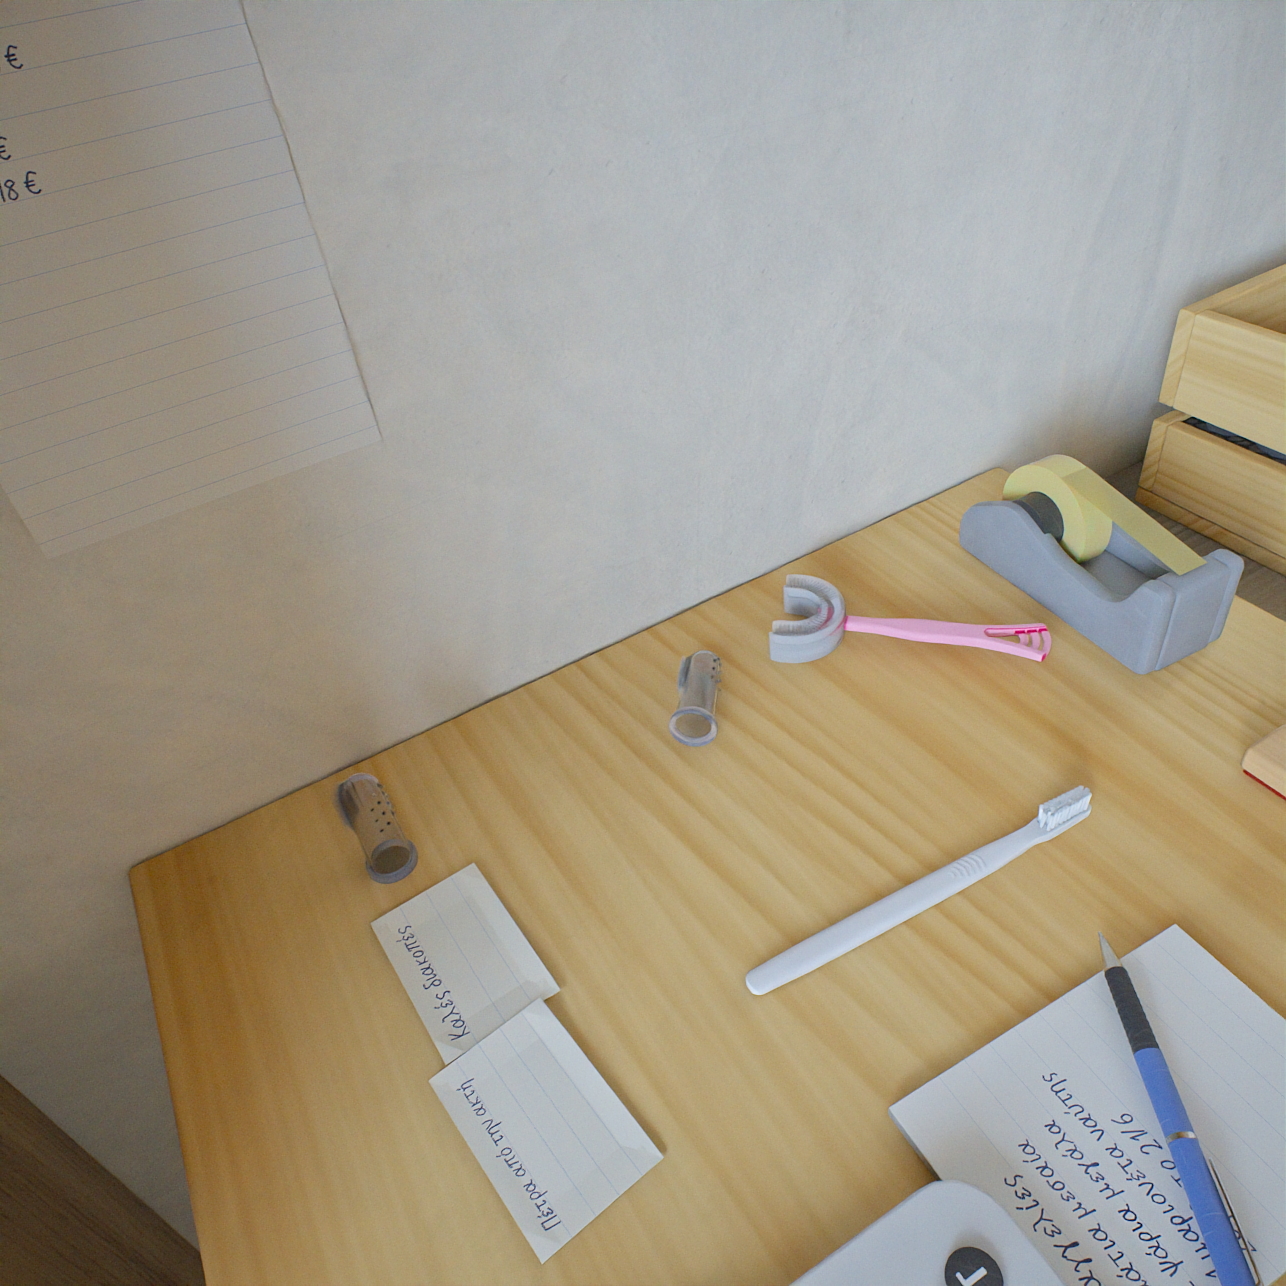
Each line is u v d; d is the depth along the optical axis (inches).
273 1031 17.04
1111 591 21.21
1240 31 23.71
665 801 19.87
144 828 20.09
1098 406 28.68
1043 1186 13.62
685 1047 15.96
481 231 17.19
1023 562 22.86
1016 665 21.59
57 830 19.14
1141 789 18.72
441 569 20.39
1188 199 25.93
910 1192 13.97
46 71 13.18
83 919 20.50
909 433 25.28
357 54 14.88
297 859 19.86
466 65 15.70
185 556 17.58
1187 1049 14.77
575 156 17.32
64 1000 21.34
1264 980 15.67
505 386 18.96
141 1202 25.72
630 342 19.82
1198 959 15.81
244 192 15.06
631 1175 14.52
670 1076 15.63
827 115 19.36
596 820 19.71
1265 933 16.26
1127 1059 14.77
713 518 23.44
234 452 17.01
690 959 17.14
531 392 19.30
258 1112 15.98
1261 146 26.28
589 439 20.54
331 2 14.38
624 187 18.06
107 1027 22.33
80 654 17.56
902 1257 12.76
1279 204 27.96
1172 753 19.27
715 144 18.51
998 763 19.59
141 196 14.44
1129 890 17.14
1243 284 26.32
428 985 17.34
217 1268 14.29
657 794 20.03
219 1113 16.05
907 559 24.85
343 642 20.14
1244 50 24.11
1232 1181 13.39
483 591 21.21
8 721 17.54
